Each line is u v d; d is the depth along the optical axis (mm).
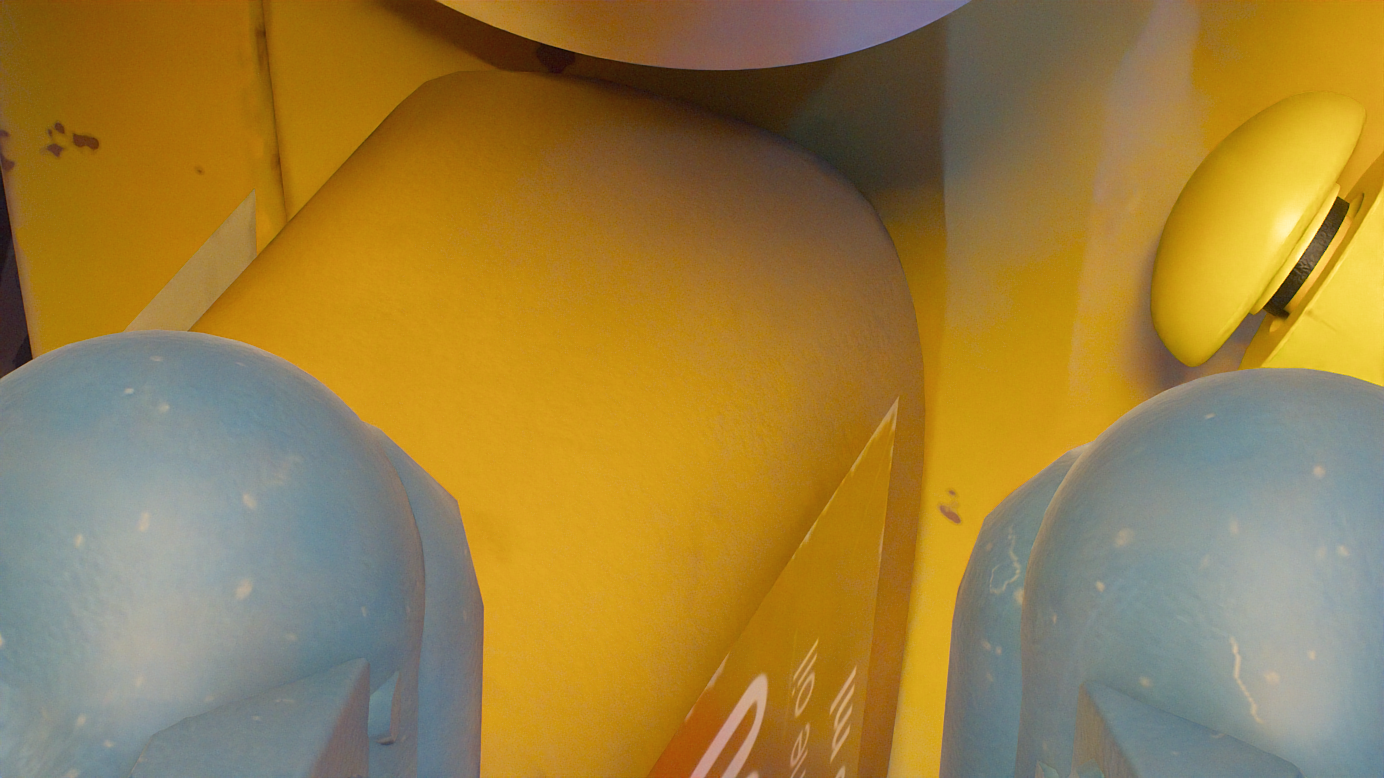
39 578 134
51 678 133
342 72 408
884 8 344
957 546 412
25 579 134
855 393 369
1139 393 390
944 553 413
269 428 136
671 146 374
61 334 450
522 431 343
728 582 348
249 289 360
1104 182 377
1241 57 362
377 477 138
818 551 355
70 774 130
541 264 360
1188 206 349
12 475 135
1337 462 136
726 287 361
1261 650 135
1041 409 396
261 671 134
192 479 134
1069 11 367
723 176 371
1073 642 138
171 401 135
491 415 344
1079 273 384
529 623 328
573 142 374
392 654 138
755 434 354
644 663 335
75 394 136
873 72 380
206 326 357
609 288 358
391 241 362
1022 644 141
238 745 131
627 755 333
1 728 134
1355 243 341
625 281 359
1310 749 134
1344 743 134
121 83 422
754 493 352
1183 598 135
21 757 133
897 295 376
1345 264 341
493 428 343
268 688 135
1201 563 135
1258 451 137
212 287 381
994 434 401
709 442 349
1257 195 342
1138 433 140
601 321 354
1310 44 358
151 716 132
